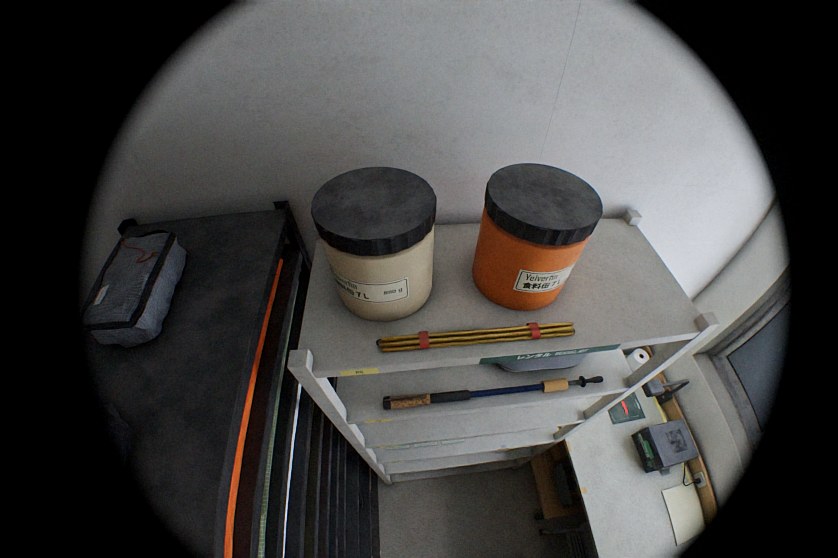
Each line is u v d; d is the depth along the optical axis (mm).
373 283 528
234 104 540
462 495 1977
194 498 351
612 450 1386
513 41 515
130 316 434
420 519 1882
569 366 881
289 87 535
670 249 1031
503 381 893
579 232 493
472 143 670
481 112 618
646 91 597
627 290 701
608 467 1338
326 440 928
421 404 827
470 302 666
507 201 518
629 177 777
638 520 1191
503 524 1870
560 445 1865
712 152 724
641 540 1137
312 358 570
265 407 542
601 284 710
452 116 619
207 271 594
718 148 713
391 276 521
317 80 533
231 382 456
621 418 1479
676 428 1305
